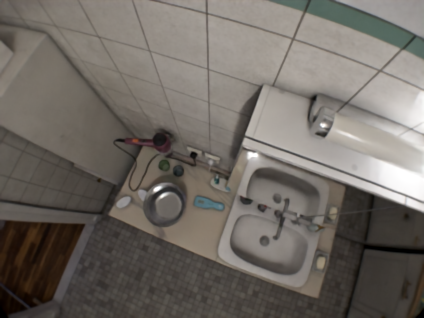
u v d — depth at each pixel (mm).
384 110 415
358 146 385
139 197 1373
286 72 434
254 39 390
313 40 344
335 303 1903
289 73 434
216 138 915
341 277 1977
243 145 448
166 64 563
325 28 316
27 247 2044
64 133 850
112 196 2219
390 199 413
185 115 820
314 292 1201
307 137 449
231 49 433
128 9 428
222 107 660
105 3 431
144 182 1403
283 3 304
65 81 765
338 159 435
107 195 2176
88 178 1771
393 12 250
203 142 1026
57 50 682
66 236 2090
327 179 438
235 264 1241
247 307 1909
